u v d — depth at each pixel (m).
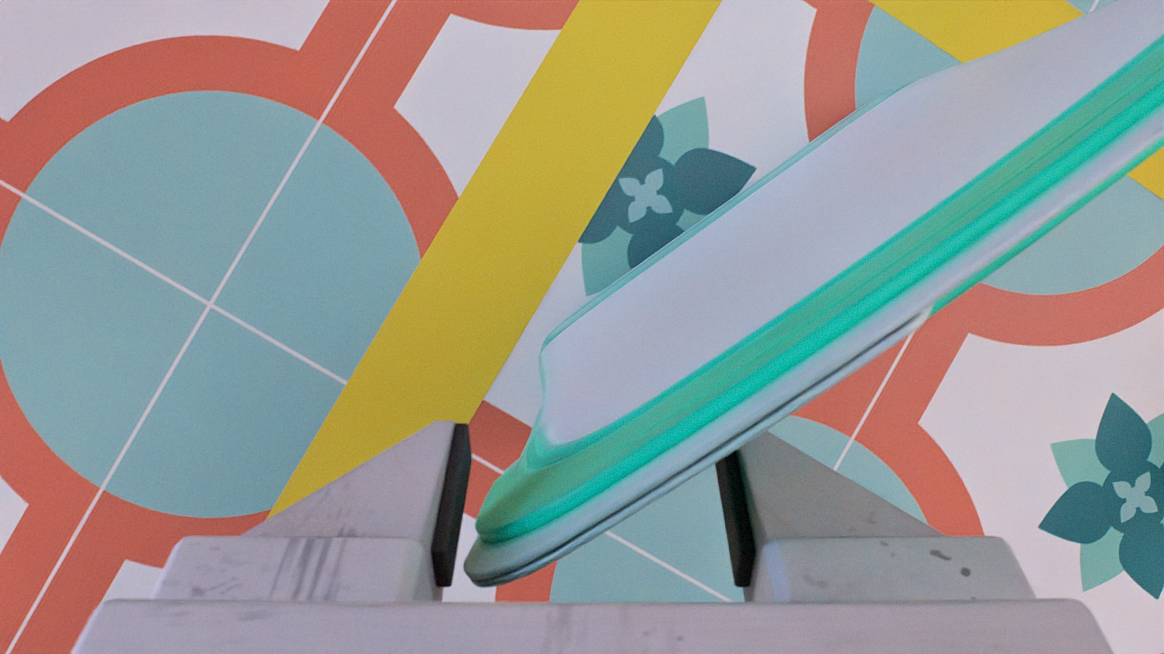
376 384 0.252
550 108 0.256
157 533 0.247
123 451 0.246
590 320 0.227
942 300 0.095
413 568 0.094
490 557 0.108
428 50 0.253
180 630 0.074
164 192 0.247
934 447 0.267
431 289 0.253
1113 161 0.087
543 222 0.256
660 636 0.074
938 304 0.095
